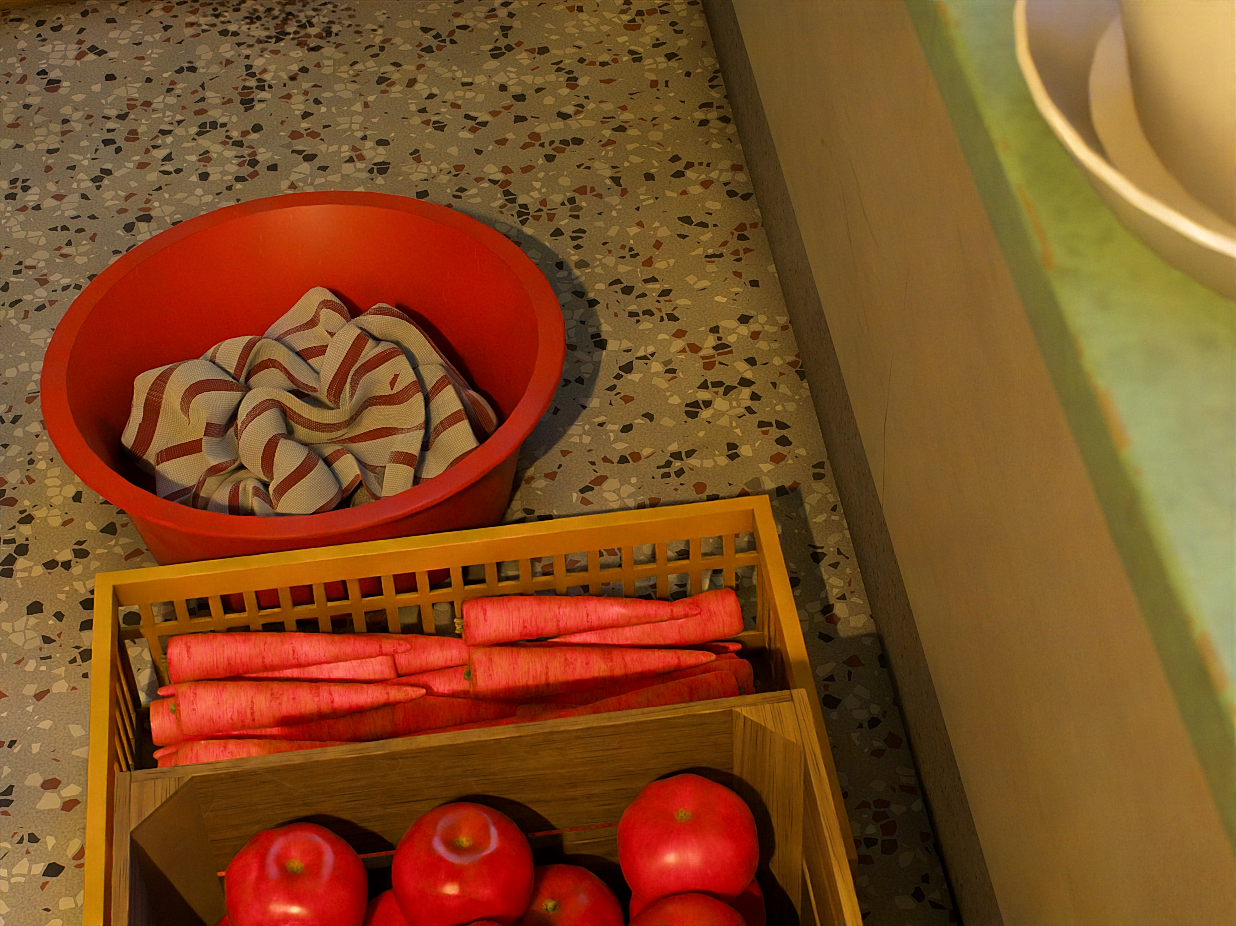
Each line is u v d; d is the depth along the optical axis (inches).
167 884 47.40
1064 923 49.13
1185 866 39.90
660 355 76.92
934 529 58.00
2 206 83.87
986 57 19.35
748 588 69.51
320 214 74.30
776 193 77.61
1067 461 44.58
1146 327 16.93
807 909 48.89
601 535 62.88
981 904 57.55
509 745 47.16
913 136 55.04
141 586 62.02
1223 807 14.69
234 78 88.90
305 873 45.22
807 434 74.03
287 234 74.53
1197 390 16.44
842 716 65.95
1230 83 16.33
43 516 72.75
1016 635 50.49
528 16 91.07
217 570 62.05
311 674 63.25
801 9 68.49
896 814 63.48
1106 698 43.75
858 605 68.87
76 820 64.38
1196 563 15.29
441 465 70.08
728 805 45.92
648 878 45.51
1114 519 16.41
